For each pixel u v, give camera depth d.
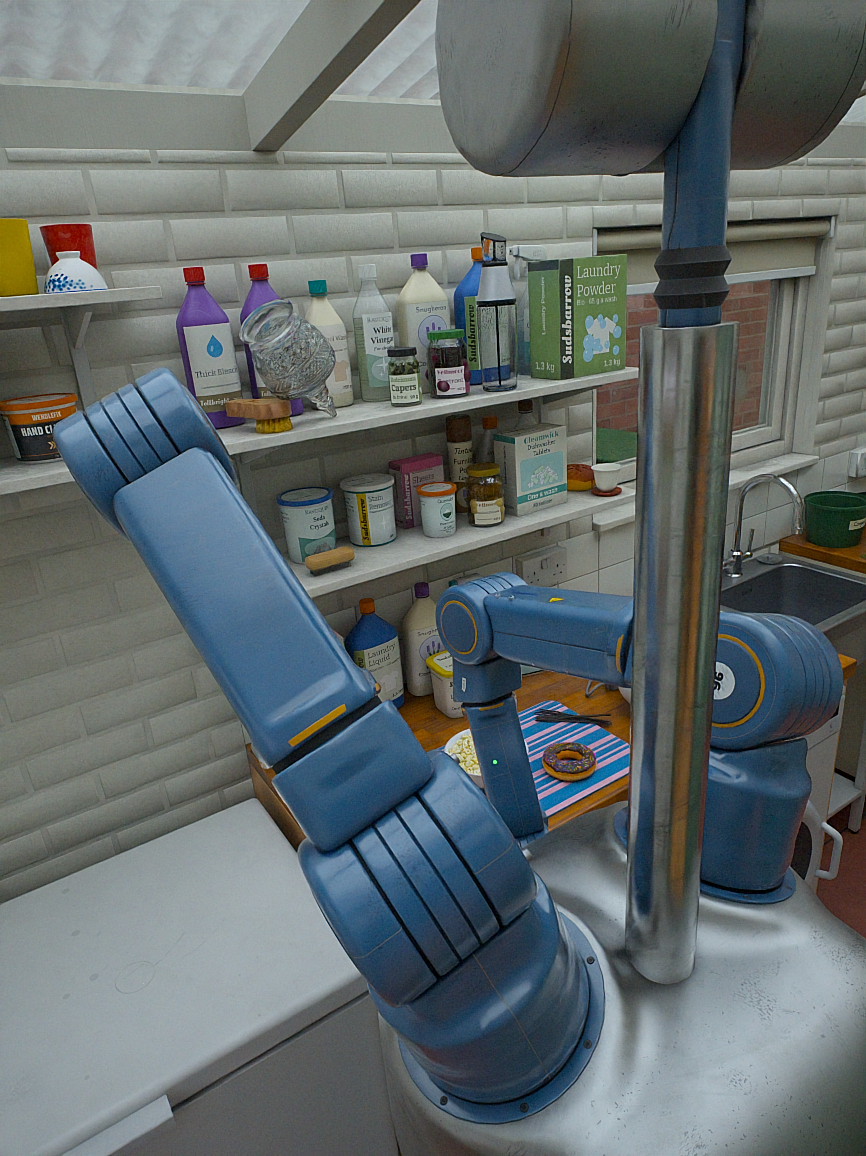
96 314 1.274
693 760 0.485
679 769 0.486
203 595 0.467
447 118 0.396
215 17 1.170
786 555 2.564
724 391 0.401
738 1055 0.506
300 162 1.385
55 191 1.194
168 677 1.520
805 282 2.387
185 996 1.143
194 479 0.490
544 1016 0.474
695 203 0.374
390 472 1.629
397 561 1.463
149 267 1.299
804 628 0.645
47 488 1.304
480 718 0.914
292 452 1.530
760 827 0.603
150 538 0.478
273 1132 1.162
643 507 0.439
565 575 2.000
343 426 1.314
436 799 0.438
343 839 0.432
